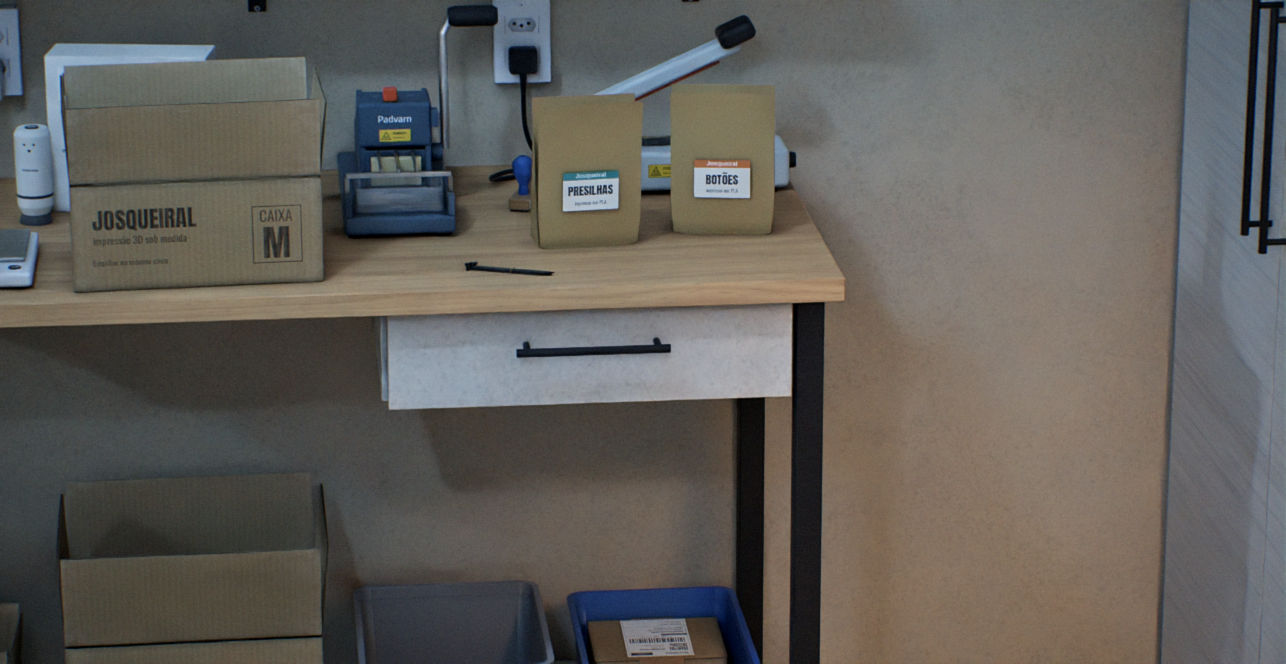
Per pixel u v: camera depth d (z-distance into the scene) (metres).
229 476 5.060
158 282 4.503
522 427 5.196
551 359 4.571
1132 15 5.110
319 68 5.013
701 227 4.735
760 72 5.079
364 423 5.170
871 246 5.170
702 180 4.704
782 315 4.585
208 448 5.158
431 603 5.140
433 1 5.002
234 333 5.112
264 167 4.479
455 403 4.575
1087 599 5.365
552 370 4.576
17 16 4.916
